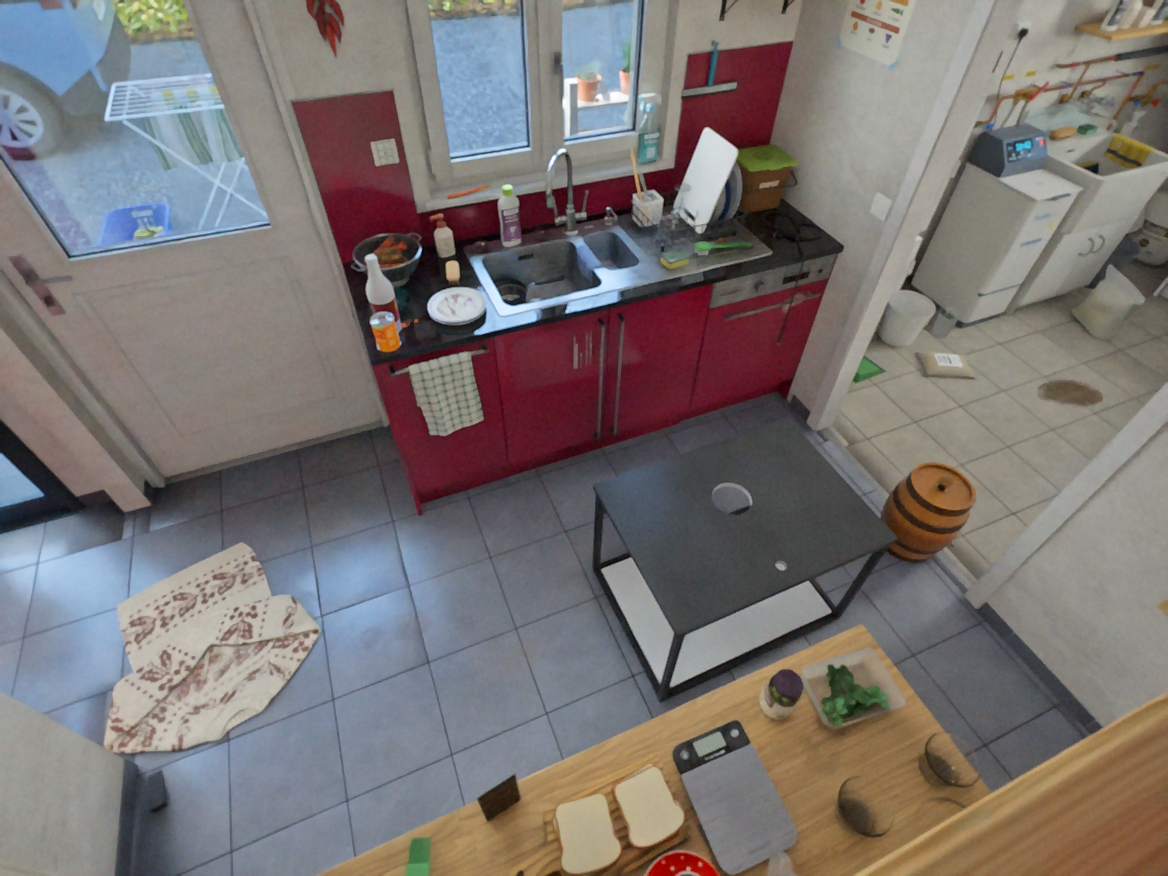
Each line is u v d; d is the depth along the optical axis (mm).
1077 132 3543
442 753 2066
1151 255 4157
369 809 1954
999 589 2340
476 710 2161
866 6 2178
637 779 1173
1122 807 408
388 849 1125
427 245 2498
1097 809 406
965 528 2724
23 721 1602
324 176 2170
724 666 2261
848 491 2141
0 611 2374
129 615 2358
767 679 1346
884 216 2340
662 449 2998
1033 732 2155
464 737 2101
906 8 2043
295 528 2650
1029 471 2954
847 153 2432
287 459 2906
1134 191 3329
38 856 1525
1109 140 3555
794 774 1222
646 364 2614
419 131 2261
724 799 1171
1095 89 3383
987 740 2133
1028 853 389
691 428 3097
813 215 2697
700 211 2528
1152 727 442
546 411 2566
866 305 2550
